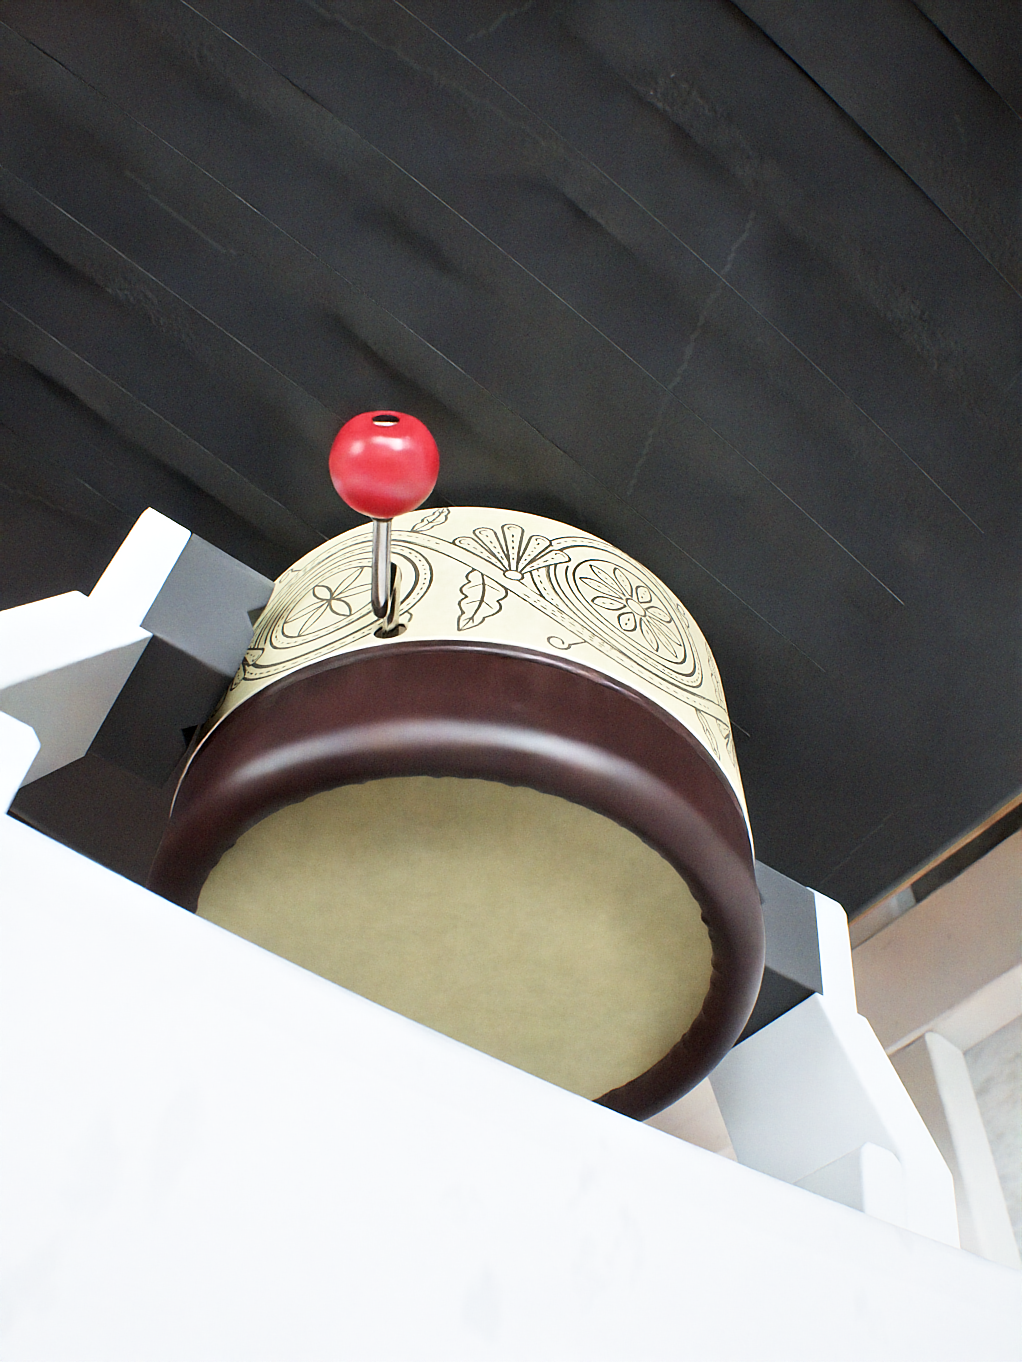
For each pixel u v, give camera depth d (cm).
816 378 11.9
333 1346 6.2
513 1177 7.6
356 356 12.0
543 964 11.0
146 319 11.8
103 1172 6.1
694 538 13.0
